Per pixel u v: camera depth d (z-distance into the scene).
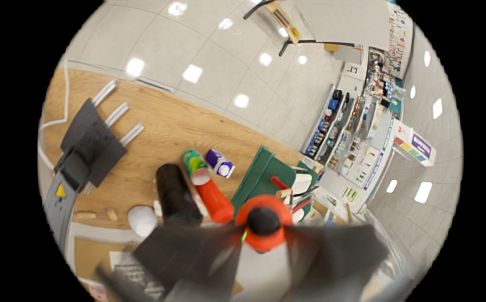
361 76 2.366
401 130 1.522
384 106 4.666
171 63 0.715
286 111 2.043
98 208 0.173
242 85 1.288
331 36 0.699
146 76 0.633
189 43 0.693
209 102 1.162
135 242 0.270
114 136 0.171
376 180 2.028
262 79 1.403
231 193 0.631
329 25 0.561
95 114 0.110
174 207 0.210
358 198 2.302
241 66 1.141
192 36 0.662
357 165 2.449
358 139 2.403
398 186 2.385
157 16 0.321
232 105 1.353
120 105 0.168
